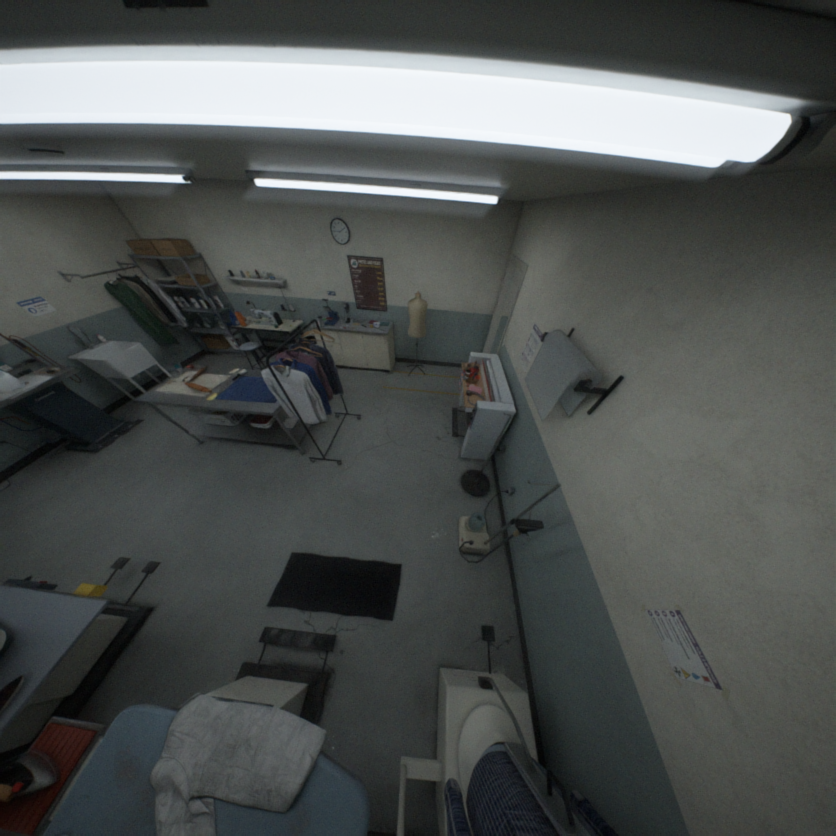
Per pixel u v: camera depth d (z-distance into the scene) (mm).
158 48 220
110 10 200
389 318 4065
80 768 796
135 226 3224
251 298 3969
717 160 282
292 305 4015
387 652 1679
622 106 228
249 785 773
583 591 1175
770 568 548
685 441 772
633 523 936
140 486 2469
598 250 1310
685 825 641
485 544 2020
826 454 482
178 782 756
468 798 832
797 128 225
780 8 175
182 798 737
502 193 1712
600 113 232
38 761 769
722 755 588
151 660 1558
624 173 832
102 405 3147
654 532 846
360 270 3486
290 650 1651
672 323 851
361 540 2228
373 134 657
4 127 695
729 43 191
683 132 237
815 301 512
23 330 2427
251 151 1007
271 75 231
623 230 1130
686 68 204
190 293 3974
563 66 211
